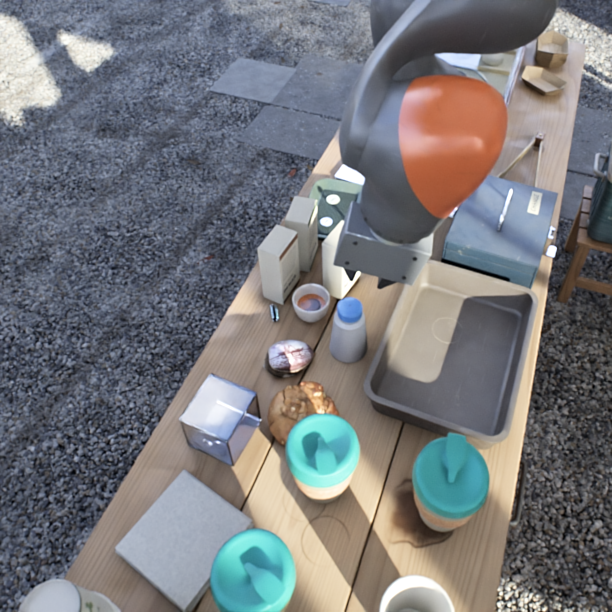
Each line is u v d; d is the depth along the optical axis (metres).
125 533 0.807
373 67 0.620
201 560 0.768
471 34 0.631
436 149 0.580
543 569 1.579
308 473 0.742
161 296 2.172
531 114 1.474
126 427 1.830
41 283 2.211
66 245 2.342
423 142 0.583
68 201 2.515
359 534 0.808
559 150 1.378
